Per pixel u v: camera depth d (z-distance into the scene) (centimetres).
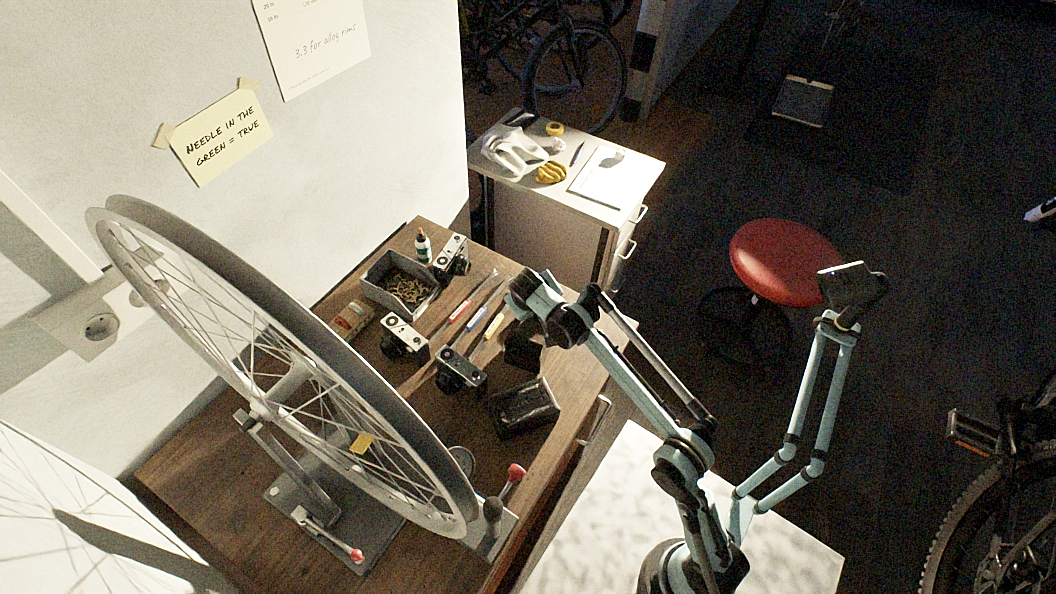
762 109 324.5
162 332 87.2
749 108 325.9
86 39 61.2
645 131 307.2
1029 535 96.7
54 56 59.4
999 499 108.6
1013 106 332.8
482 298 119.8
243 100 81.1
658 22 266.6
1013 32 398.1
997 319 224.8
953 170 290.3
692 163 288.9
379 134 112.4
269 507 89.9
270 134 88.2
